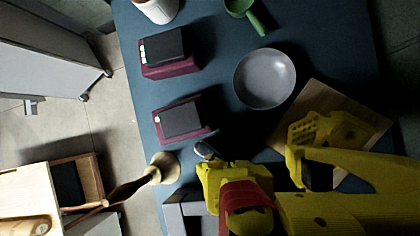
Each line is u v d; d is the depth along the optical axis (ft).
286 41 0.963
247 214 0.234
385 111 0.868
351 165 0.467
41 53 3.188
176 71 1.034
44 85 3.862
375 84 0.870
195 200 0.936
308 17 0.924
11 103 6.119
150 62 0.963
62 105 5.459
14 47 2.863
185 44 0.927
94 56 4.554
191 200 0.945
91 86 5.080
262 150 1.048
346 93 0.907
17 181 3.693
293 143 0.909
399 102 0.873
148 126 1.252
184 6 1.104
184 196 1.036
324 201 0.260
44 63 3.407
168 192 1.253
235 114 1.074
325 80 0.927
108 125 5.031
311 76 0.944
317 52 0.927
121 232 5.239
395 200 0.253
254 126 1.049
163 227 1.290
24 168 3.593
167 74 1.071
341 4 0.880
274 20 0.970
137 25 1.207
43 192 3.495
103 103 5.013
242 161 0.540
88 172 4.543
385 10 0.843
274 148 0.992
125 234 5.203
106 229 4.363
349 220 0.213
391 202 0.248
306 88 0.922
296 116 0.946
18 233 3.246
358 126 0.680
